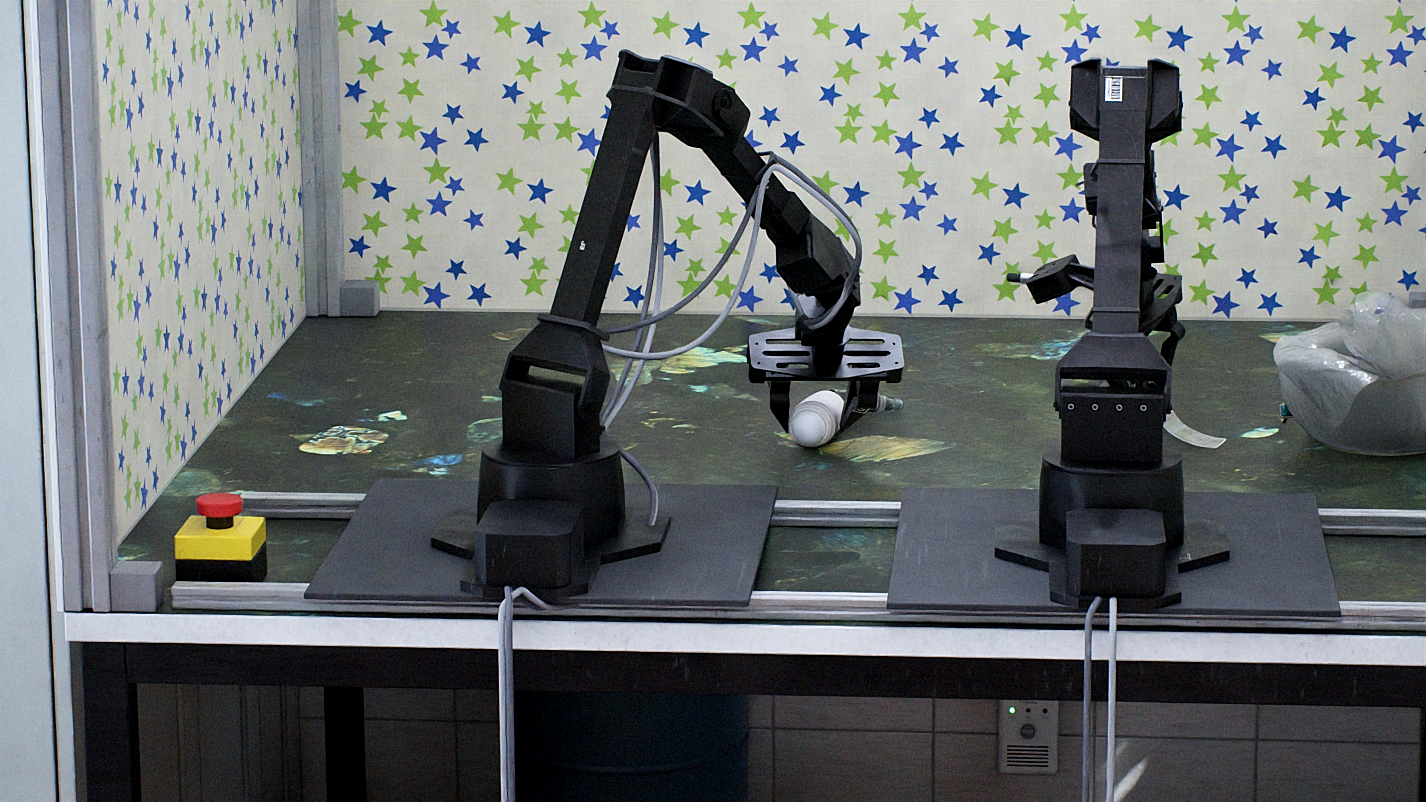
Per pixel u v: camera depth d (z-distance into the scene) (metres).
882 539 3.781
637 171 3.680
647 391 4.346
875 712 5.235
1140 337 3.628
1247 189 4.625
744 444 4.125
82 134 3.469
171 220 3.981
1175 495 3.610
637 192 4.681
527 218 4.698
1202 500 3.807
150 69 3.880
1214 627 3.505
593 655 3.551
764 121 4.650
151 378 3.902
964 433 4.164
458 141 4.683
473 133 4.680
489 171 4.689
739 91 4.645
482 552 3.513
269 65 4.467
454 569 3.596
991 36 4.608
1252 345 4.540
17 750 4.147
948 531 3.708
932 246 4.669
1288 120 4.604
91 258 3.493
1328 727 5.187
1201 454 4.077
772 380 4.026
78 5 3.443
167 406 3.974
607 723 4.928
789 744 5.256
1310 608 3.468
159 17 3.916
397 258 4.721
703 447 4.114
